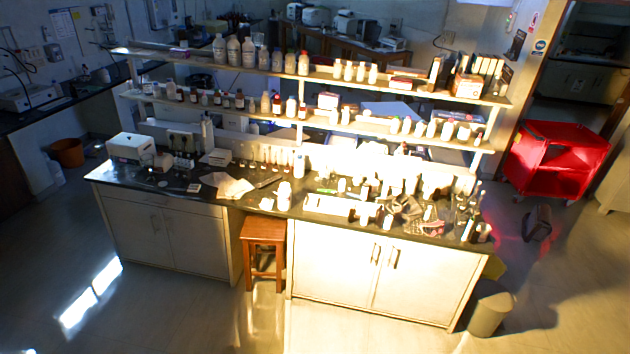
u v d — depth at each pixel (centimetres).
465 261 205.0
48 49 354.8
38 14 344.3
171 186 222.1
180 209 226.8
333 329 238.4
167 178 229.2
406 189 233.0
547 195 373.1
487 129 216.4
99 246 285.4
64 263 268.1
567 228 354.2
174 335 226.0
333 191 228.1
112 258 275.9
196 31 571.7
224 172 238.2
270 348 223.6
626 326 259.0
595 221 368.1
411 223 208.8
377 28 600.9
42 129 368.6
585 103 696.3
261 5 808.1
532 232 325.0
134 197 229.0
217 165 246.5
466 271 209.0
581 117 638.8
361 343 231.3
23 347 212.2
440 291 222.1
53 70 370.1
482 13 516.9
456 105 445.6
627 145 355.0
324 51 686.5
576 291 284.1
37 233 292.3
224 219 223.6
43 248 279.1
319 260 227.8
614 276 301.8
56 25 364.7
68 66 387.2
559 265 308.0
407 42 637.0
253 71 209.7
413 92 198.3
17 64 332.2
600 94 676.1
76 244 285.3
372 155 245.0
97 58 425.1
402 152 280.7
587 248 330.3
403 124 218.5
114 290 251.2
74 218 311.0
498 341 240.4
